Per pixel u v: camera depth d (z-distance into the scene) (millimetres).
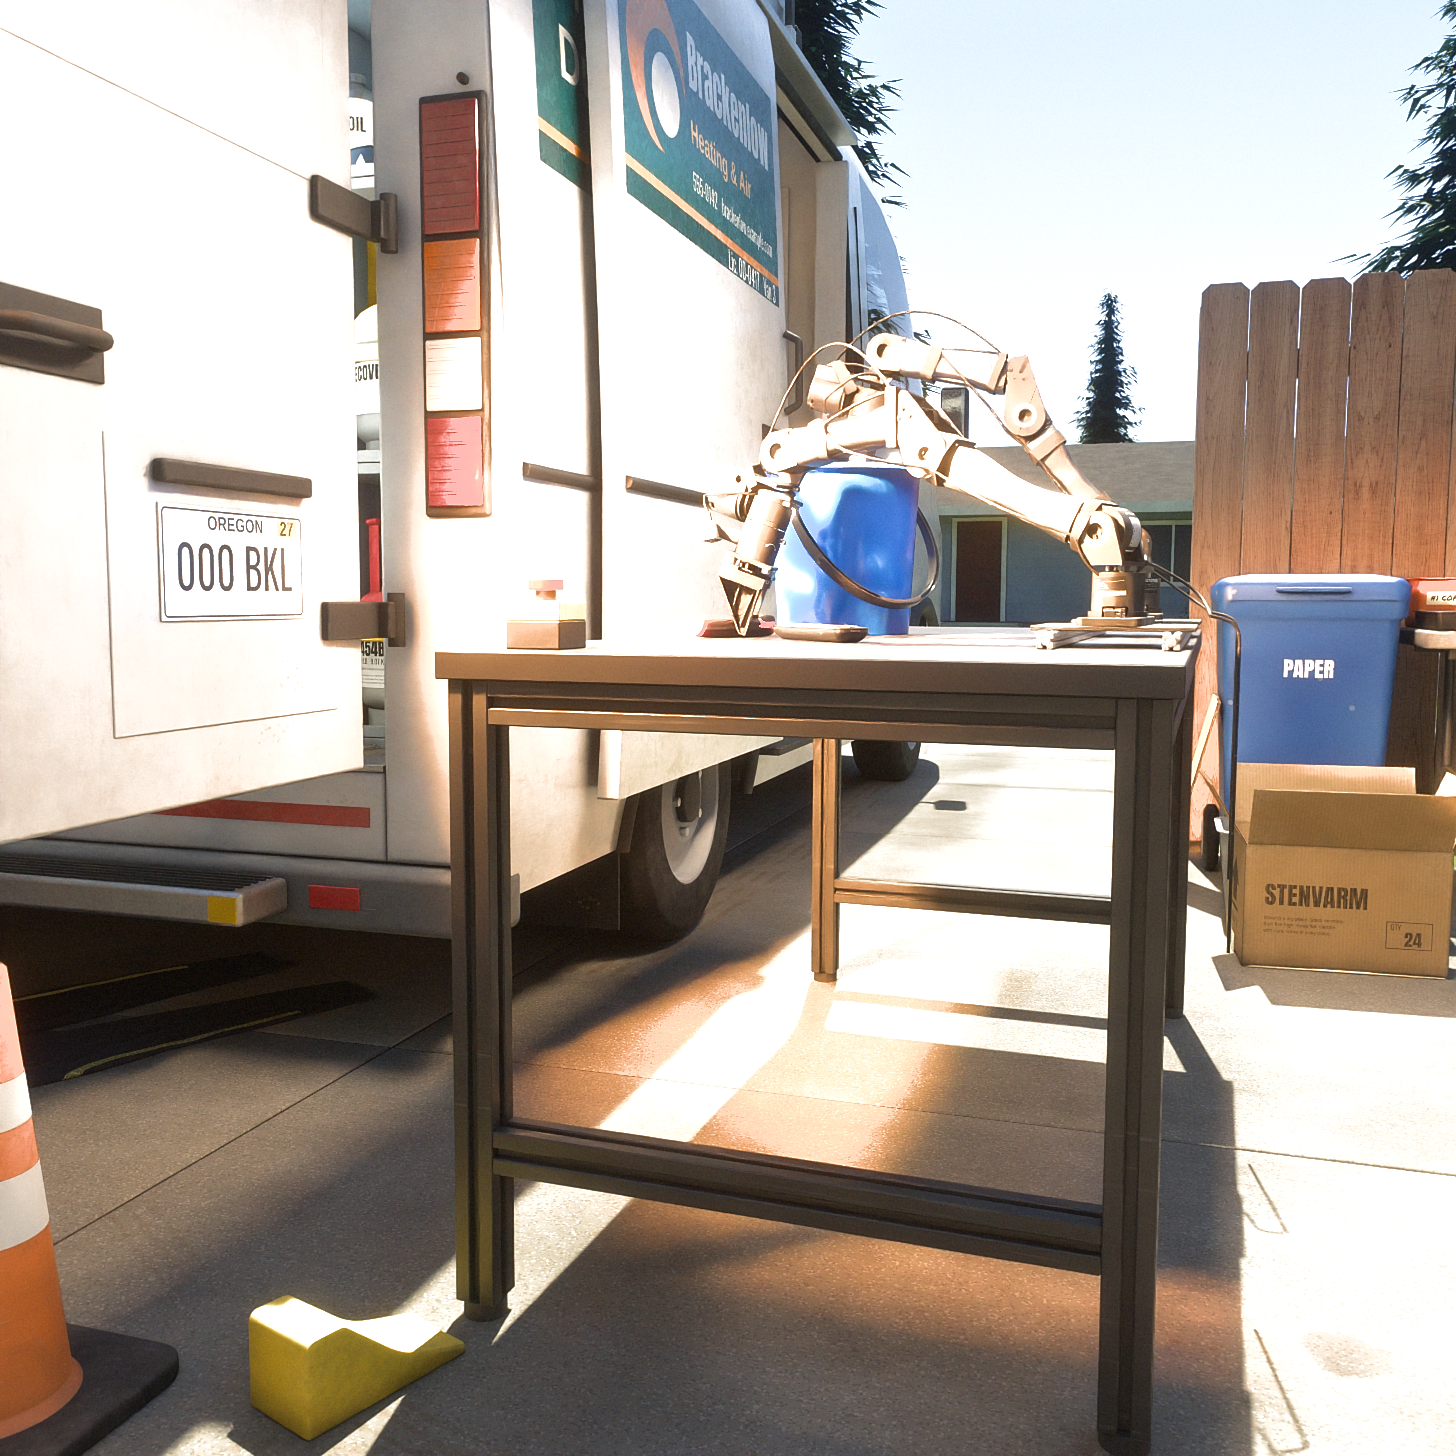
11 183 1515
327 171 2075
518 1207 1818
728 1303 1573
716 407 2976
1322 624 3576
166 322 1753
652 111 2615
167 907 2250
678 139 2755
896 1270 1652
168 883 2260
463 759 1480
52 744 1594
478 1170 1516
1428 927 2919
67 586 1608
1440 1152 2013
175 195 1763
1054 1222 1298
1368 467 4107
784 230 4636
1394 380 4067
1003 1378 1425
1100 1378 1295
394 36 2189
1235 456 4218
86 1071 2313
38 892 2331
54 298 1572
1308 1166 1961
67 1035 2492
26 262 1538
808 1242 1722
